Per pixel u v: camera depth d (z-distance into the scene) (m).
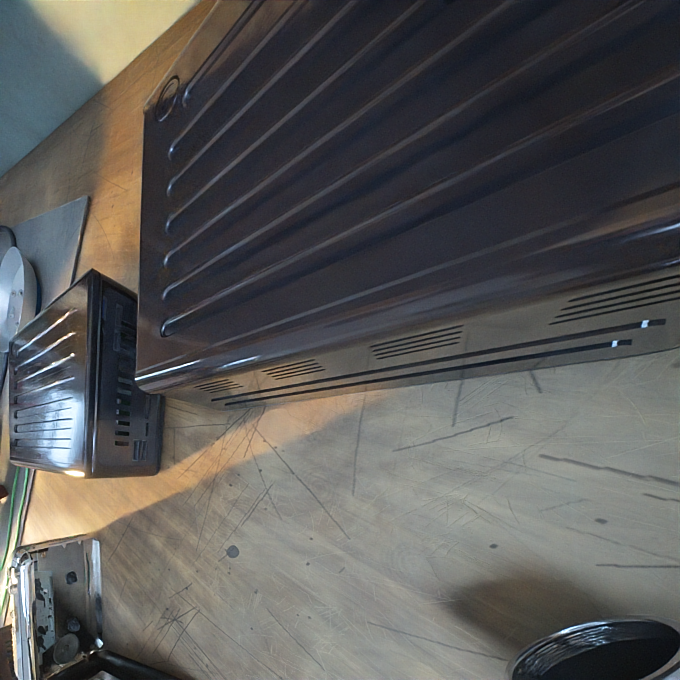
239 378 0.085
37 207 0.303
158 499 0.186
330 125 0.057
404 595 0.097
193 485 0.164
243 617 0.144
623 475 0.067
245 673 0.145
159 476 0.184
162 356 0.096
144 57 0.175
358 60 0.055
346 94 0.055
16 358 0.205
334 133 0.058
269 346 0.070
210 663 0.161
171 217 0.091
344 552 0.110
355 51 0.054
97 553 0.244
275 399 0.111
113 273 0.210
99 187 0.217
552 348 0.060
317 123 0.059
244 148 0.071
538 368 0.073
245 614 0.143
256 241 0.071
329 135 0.058
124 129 0.192
